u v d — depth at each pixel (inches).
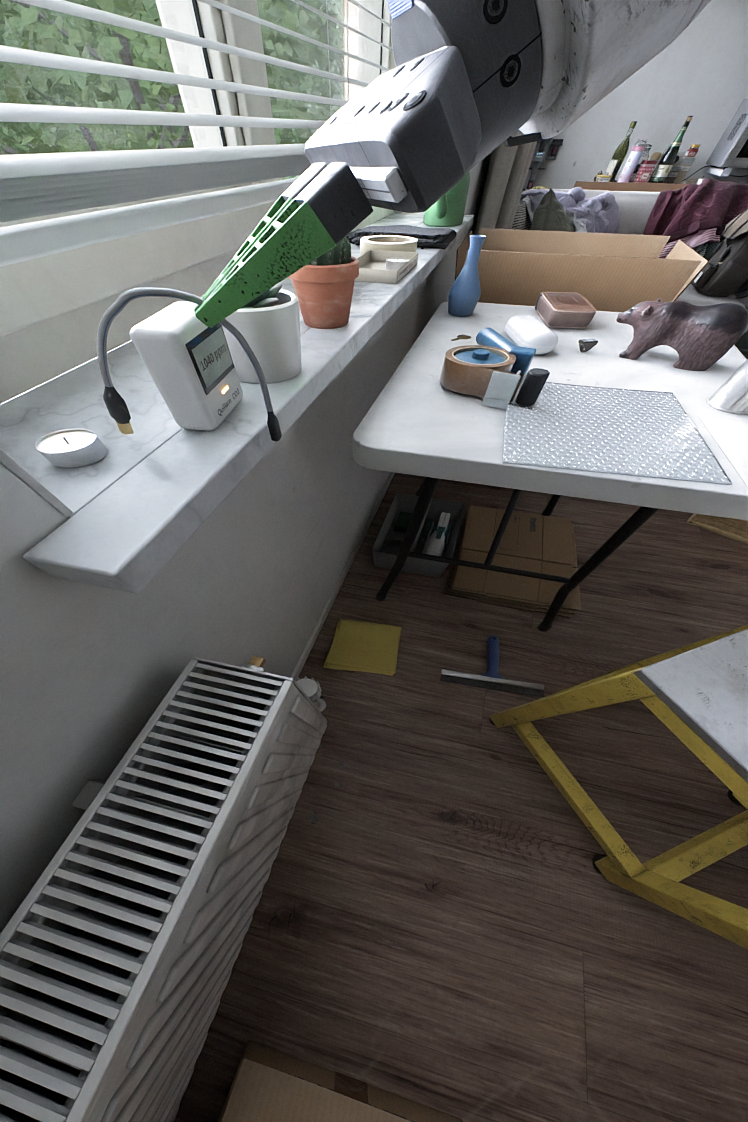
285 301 13.06
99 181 9.66
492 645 39.60
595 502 56.43
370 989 24.23
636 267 32.31
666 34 5.76
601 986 24.37
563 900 27.10
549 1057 22.49
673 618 42.97
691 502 17.61
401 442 19.29
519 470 18.18
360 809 30.67
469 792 31.51
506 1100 21.48
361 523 47.69
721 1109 21.32
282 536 22.94
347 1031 23.09
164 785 13.79
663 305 24.13
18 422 11.97
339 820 30.17
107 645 11.64
